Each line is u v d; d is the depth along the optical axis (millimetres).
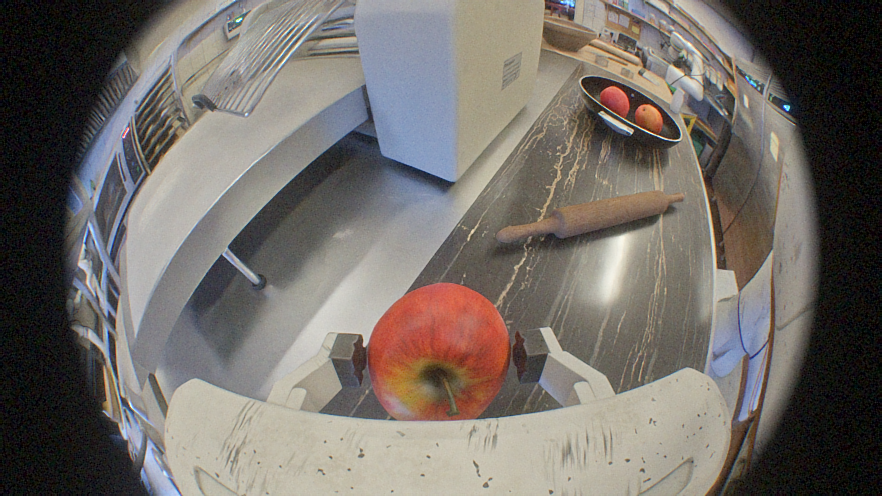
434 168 367
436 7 180
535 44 376
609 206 310
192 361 248
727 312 316
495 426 60
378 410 234
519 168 403
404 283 311
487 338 99
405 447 55
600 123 489
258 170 243
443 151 332
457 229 344
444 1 173
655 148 427
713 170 1518
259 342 272
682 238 325
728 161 1155
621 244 324
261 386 244
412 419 95
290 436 53
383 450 53
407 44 228
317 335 279
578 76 644
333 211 374
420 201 376
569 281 300
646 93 647
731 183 1117
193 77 1134
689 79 852
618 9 1313
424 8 185
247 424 52
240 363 256
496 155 426
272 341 274
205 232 210
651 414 52
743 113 564
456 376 98
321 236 351
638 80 729
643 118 433
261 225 369
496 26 244
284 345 272
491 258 320
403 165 419
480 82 286
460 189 386
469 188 386
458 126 297
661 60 1215
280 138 261
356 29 234
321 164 436
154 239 198
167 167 295
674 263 303
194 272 210
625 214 313
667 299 276
